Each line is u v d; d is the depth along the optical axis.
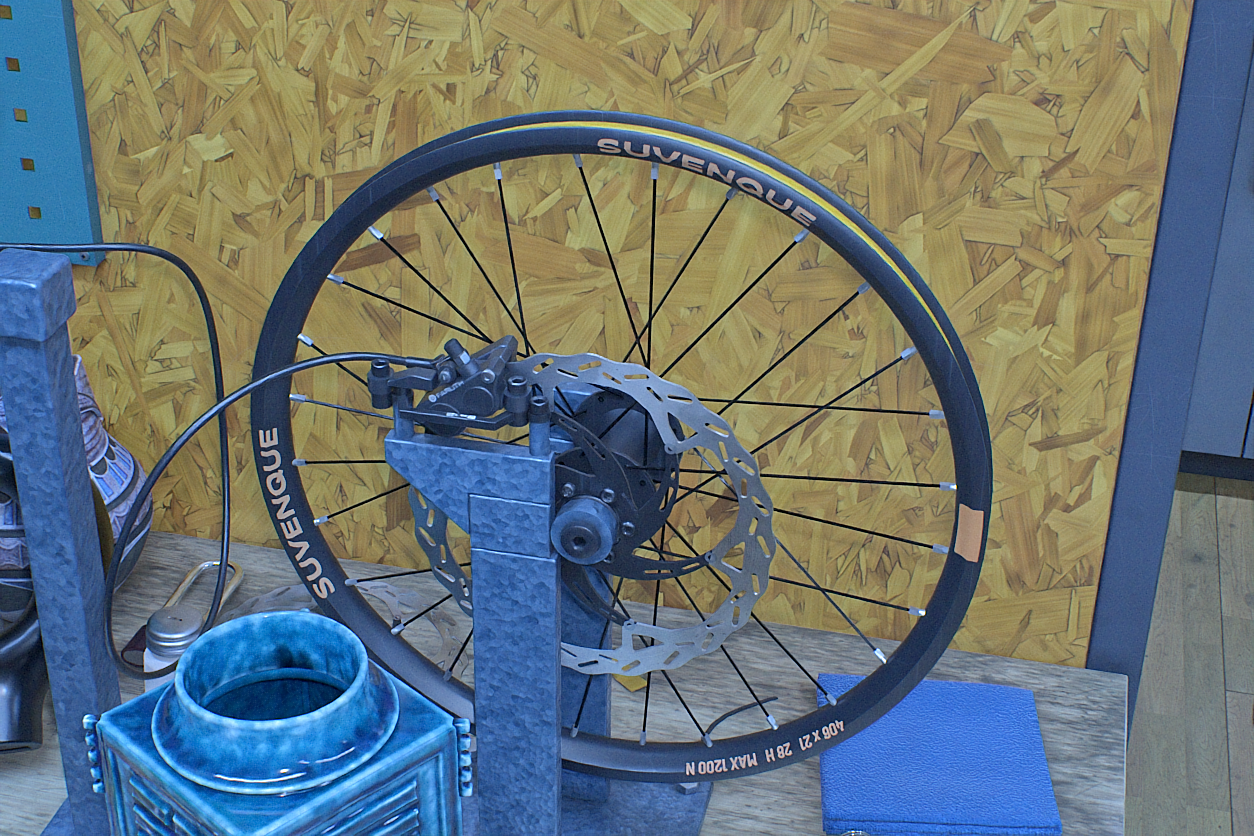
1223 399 3.251
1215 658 2.946
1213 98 1.219
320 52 1.339
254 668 1.015
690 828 1.265
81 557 1.120
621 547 1.049
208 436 1.521
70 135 1.397
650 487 1.053
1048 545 1.395
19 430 1.075
